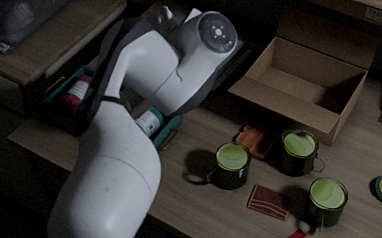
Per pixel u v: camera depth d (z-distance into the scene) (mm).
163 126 1625
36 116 1645
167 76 911
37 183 1754
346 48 1627
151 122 1557
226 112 1677
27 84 1816
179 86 916
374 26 1695
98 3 2067
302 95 1724
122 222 685
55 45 1910
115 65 849
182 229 1412
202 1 1979
